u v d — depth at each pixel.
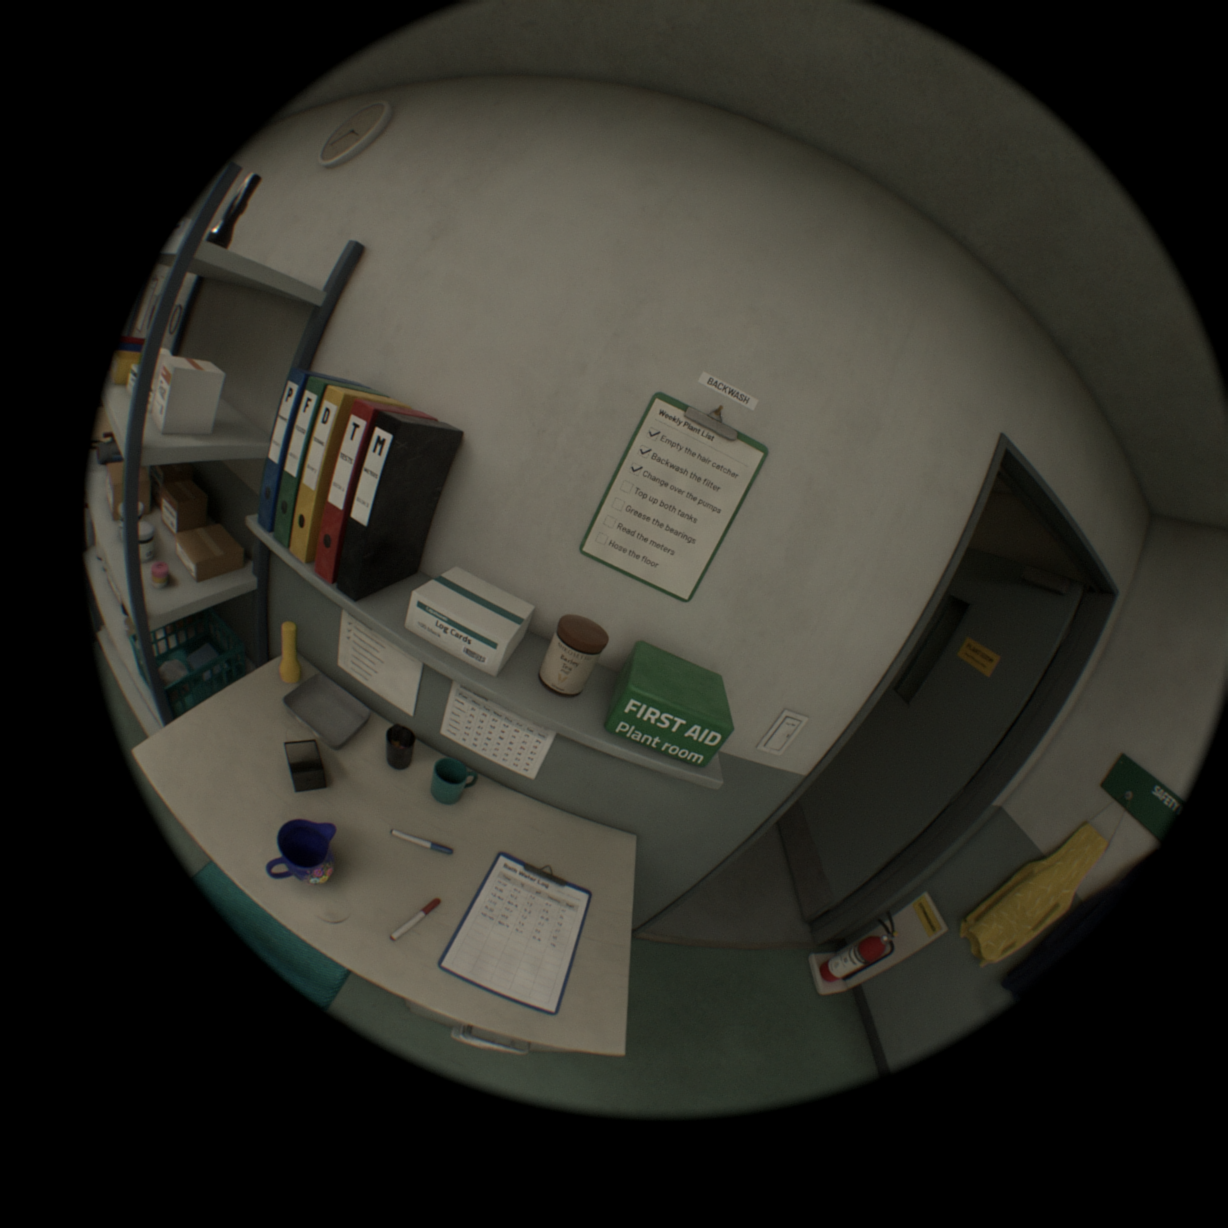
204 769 0.271
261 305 0.531
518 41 0.301
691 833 0.819
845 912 1.073
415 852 0.482
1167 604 0.524
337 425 0.425
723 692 0.610
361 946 0.236
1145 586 0.645
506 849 0.607
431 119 0.450
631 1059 0.409
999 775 0.891
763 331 0.601
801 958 0.962
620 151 0.514
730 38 0.267
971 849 0.876
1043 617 0.998
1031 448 0.636
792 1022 0.609
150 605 0.293
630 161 0.521
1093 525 0.673
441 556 0.673
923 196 0.479
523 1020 0.249
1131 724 0.521
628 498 0.652
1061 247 0.329
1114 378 0.473
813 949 1.018
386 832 0.482
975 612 1.386
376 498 0.441
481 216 0.539
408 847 0.483
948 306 0.579
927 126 0.298
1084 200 0.191
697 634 0.705
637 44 0.321
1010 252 0.453
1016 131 0.179
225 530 0.593
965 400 0.619
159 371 0.282
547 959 0.393
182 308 0.454
